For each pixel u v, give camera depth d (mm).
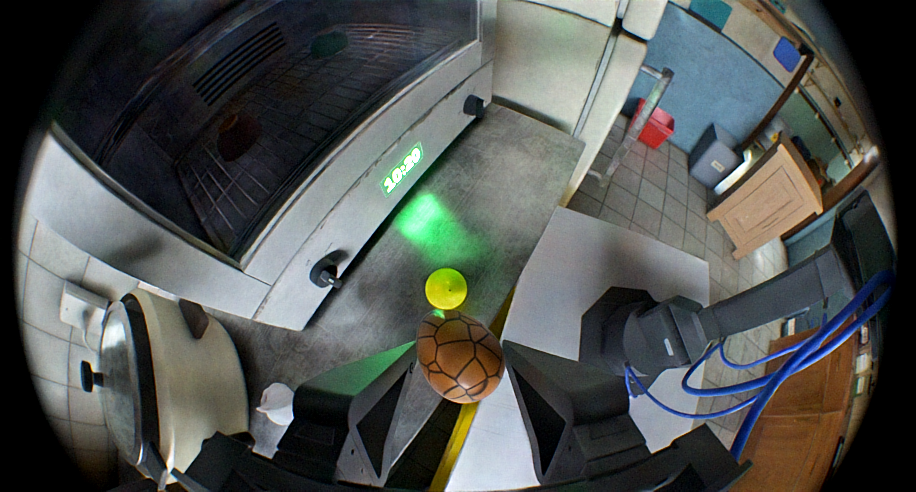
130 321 119
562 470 56
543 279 454
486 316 285
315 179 194
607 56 302
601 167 1420
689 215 1267
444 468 690
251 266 169
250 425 228
